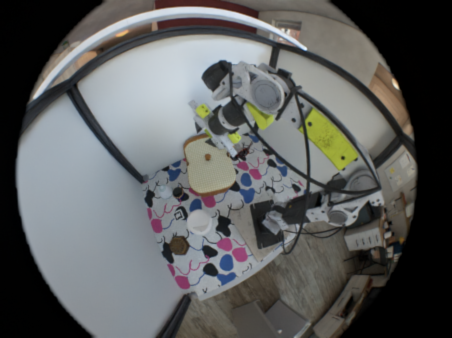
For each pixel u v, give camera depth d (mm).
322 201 146
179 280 335
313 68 216
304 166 511
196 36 188
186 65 267
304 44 678
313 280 679
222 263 385
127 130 332
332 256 781
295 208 239
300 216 203
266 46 275
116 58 125
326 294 469
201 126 302
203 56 261
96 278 68
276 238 410
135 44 118
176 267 367
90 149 200
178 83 310
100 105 195
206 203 521
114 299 67
